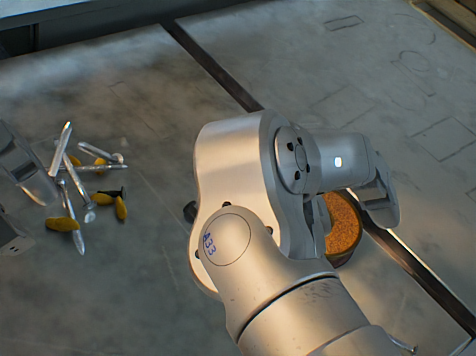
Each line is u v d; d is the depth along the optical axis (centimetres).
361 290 63.4
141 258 60.3
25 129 68.6
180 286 59.1
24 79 74.1
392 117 84.8
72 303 55.5
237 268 29.7
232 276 29.7
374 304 62.6
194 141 73.1
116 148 69.6
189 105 77.4
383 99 87.2
